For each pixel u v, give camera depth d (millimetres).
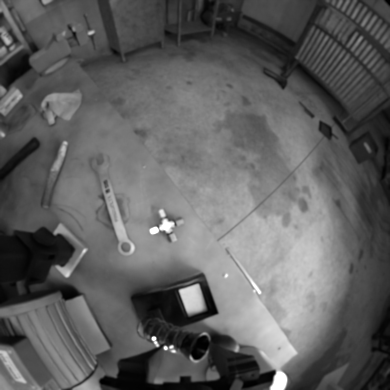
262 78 1667
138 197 348
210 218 1236
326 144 1429
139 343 270
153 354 132
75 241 311
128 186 354
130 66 1697
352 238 1148
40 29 871
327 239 1165
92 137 387
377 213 1203
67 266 297
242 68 1707
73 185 356
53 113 392
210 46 1852
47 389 103
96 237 328
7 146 396
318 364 774
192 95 1538
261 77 1672
